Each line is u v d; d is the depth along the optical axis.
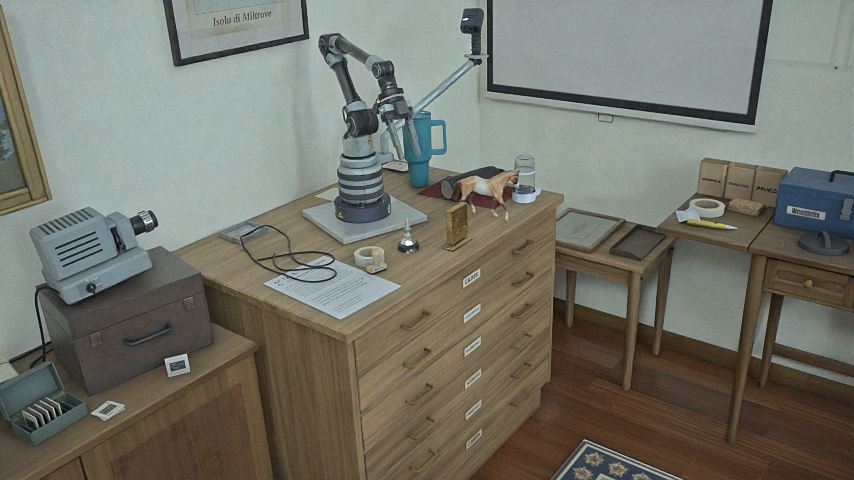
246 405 1.866
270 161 2.358
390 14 2.658
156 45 1.950
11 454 1.482
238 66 2.176
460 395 2.193
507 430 2.590
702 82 2.588
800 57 2.412
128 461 1.611
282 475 2.114
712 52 2.532
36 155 1.695
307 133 2.460
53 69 1.751
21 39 1.679
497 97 3.124
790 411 2.695
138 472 1.640
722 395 2.797
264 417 2.061
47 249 1.565
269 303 1.819
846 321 2.617
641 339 3.158
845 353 2.658
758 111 2.551
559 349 3.128
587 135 2.986
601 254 2.700
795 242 2.248
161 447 1.676
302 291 1.856
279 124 2.353
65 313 1.595
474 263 2.087
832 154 2.455
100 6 1.807
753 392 2.807
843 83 2.363
